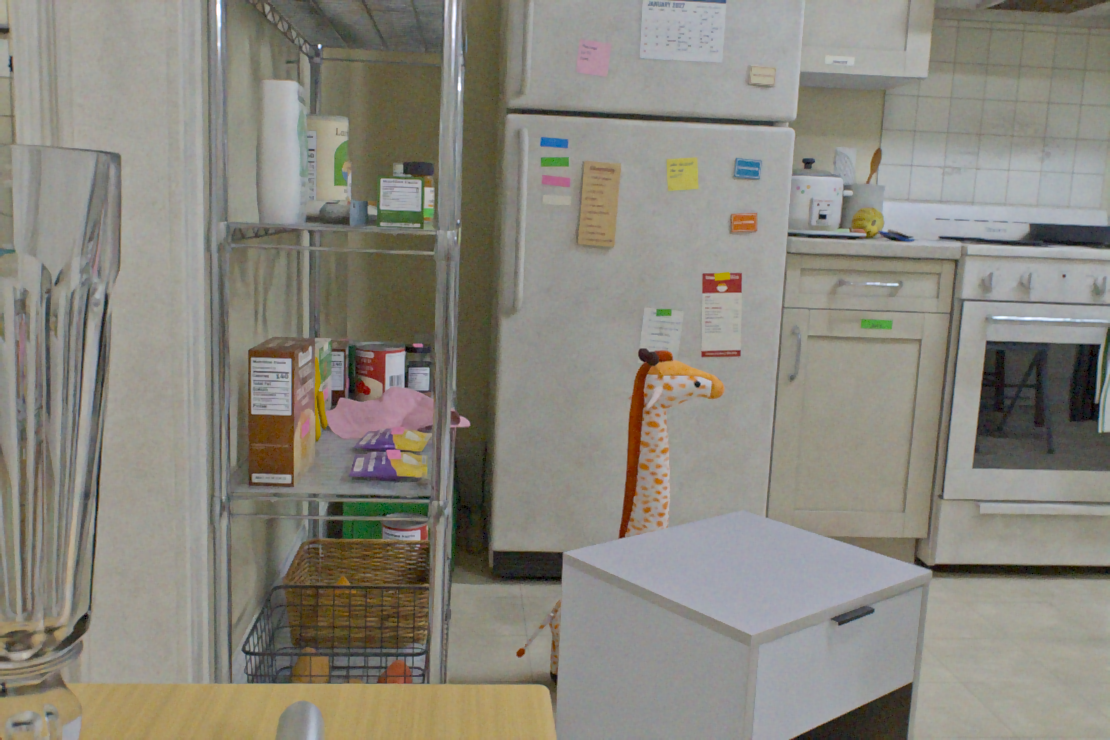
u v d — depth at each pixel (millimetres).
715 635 1283
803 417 2779
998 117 3293
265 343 1535
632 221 2513
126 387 1309
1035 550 2842
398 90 3142
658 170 2498
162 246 1284
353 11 1791
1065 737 1990
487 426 3333
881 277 2733
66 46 1243
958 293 2728
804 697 1331
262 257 1875
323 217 1553
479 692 364
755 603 1337
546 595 2605
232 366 1657
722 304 2562
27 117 1307
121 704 345
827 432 2791
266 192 1434
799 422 2772
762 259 2553
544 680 2138
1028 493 2802
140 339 1301
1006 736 1985
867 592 1394
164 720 336
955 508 2803
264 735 329
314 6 1719
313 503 2350
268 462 1495
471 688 367
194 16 1321
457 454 3322
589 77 2450
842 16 2895
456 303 2305
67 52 1244
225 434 1428
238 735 329
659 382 1988
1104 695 2176
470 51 3140
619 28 2437
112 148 1261
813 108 3249
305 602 1861
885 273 2732
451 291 1422
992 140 3303
